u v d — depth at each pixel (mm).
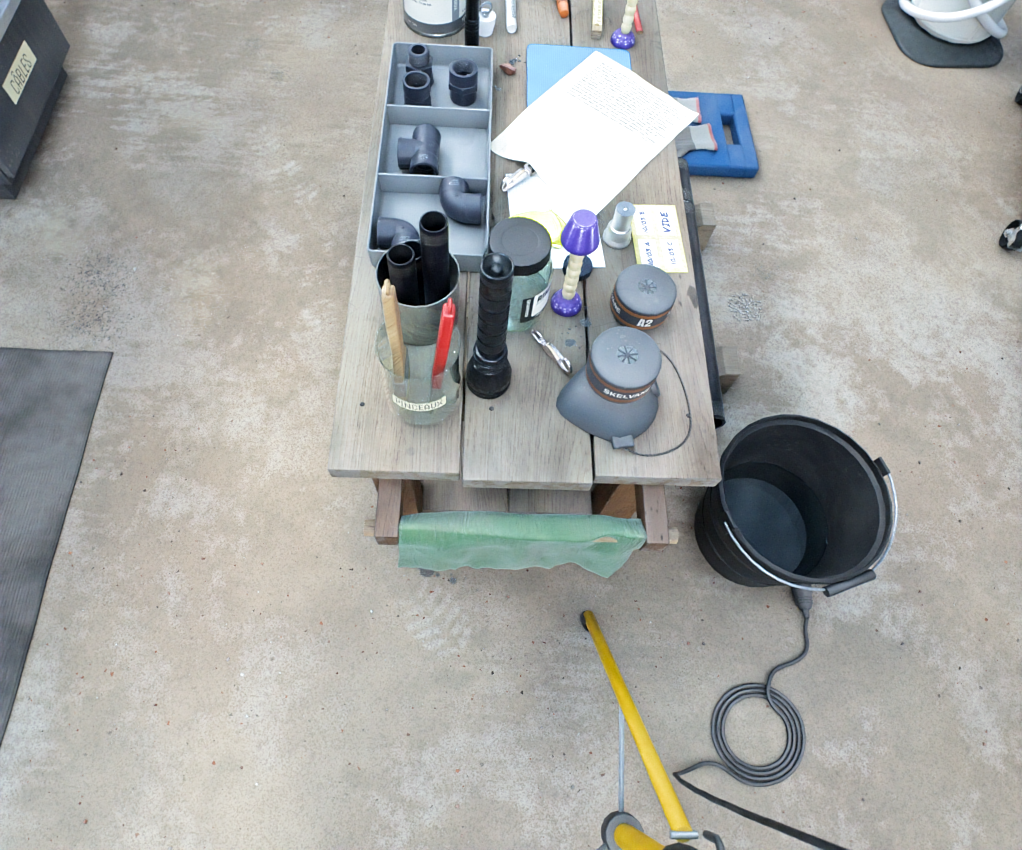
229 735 1112
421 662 1179
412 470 775
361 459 777
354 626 1197
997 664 1239
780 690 1196
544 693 1171
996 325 1565
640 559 1280
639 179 984
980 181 1760
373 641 1189
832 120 1821
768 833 1102
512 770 1118
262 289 1479
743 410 1428
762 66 1896
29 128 1510
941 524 1348
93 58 1748
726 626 1238
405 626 1203
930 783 1148
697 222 1531
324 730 1125
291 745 1112
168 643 1165
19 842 1033
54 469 1278
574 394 784
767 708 1183
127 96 1699
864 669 1220
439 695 1159
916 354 1516
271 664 1162
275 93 1733
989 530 1349
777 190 1699
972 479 1394
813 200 1692
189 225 1541
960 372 1503
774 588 1273
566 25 1120
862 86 1888
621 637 1218
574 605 1237
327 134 1684
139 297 1452
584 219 730
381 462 777
